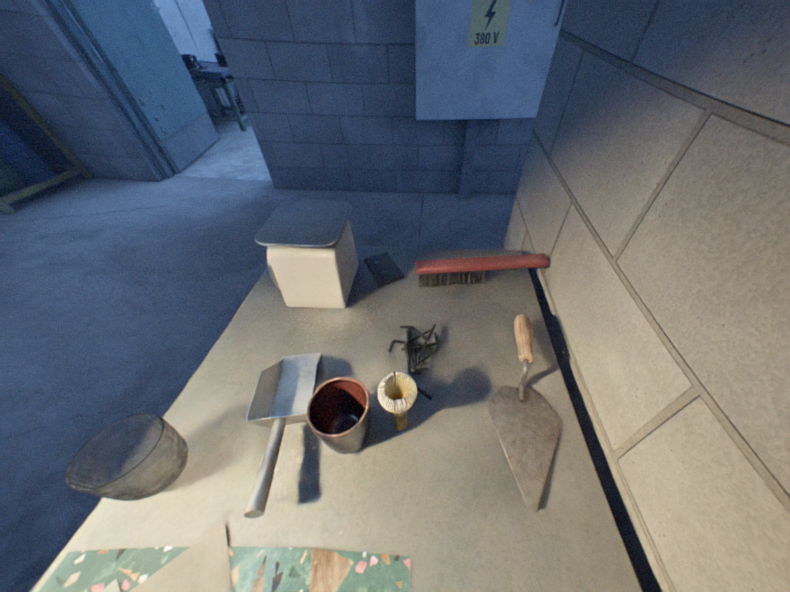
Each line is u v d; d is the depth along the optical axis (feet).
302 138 8.384
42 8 7.439
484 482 1.470
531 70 6.367
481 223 7.876
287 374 1.886
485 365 1.906
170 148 9.755
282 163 8.894
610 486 1.587
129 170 9.512
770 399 0.912
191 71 11.803
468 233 7.566
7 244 7.372
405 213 8.316
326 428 1.595
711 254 1.073
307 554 1.309
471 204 8.584
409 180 8.914
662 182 1.298
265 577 1.274
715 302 1.053
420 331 2.105
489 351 1.979
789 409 0.875
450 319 2.178
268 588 1.255
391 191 9.186
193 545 1.350
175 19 12.377
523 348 1.772
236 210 8.508
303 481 1.490
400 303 2.300
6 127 8.543
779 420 0.895
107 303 6.053
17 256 7.075
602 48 1.865
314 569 1.280
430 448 1.573
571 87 2.218
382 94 7.549
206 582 1.276
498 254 2.707
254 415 1.603
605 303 1.624
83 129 8.866
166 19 12.015
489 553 1.307
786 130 0.916
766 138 0.957
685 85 1.247
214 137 11.879
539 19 5.904
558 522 1.376
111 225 7.950
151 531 1.405
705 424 1.086
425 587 1.245
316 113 7.949
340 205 2.173
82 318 5.803
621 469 1.500
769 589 0.955
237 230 7.806
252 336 2.107
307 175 9.067
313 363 1.935
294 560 1.300
